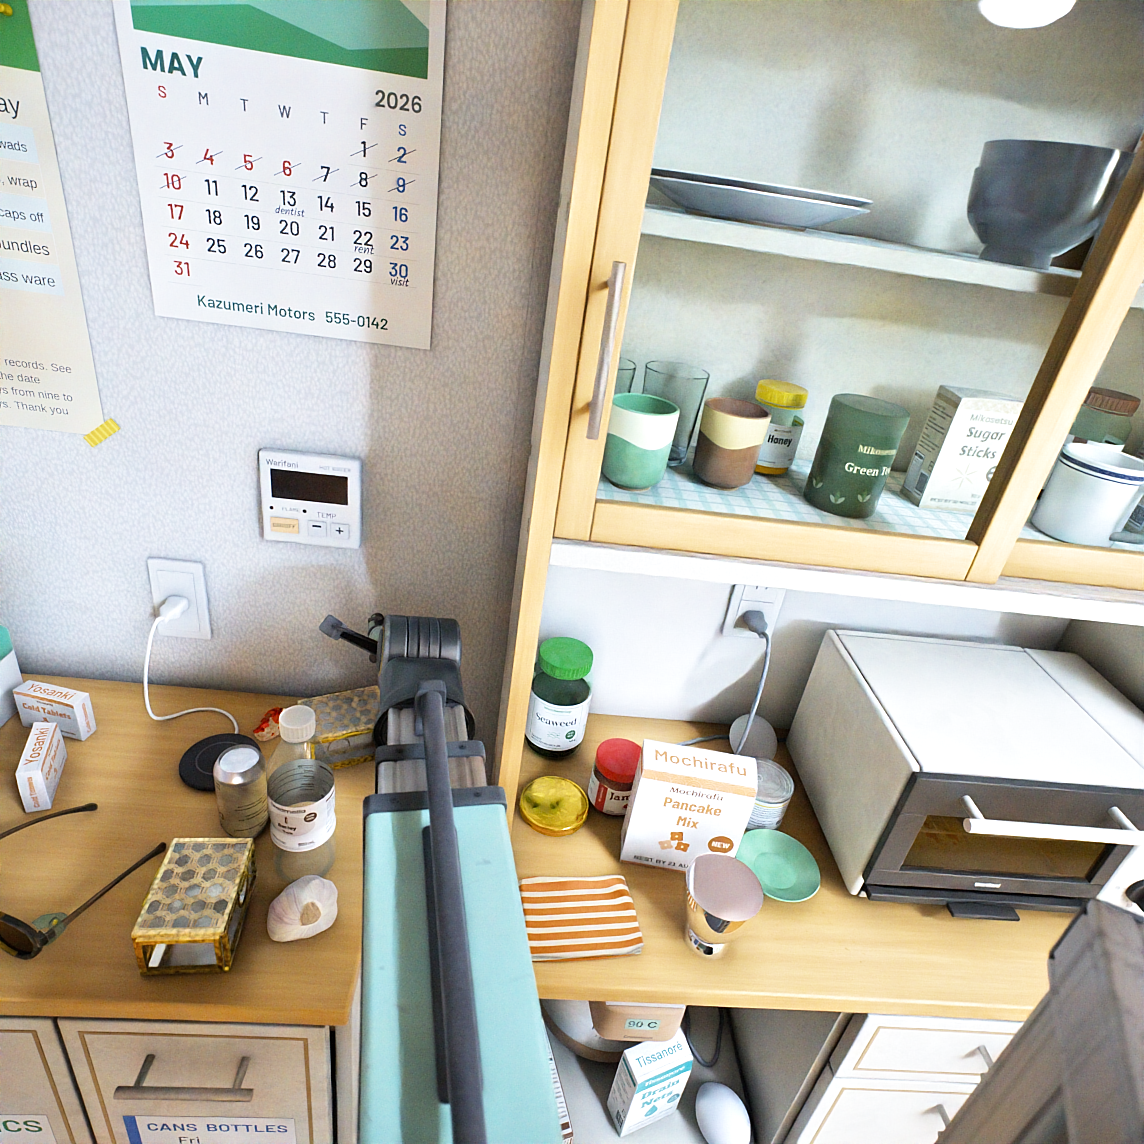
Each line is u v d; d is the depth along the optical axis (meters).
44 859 0.751
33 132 0.700
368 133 0.707
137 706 0.961
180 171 0.717
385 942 0.393
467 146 0.719
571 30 0.677
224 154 0.711
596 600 0.957
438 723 0.501
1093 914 0.312
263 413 0.840
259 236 0.747
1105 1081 0.263
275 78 0.683
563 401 0.528
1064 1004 0.309
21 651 0.985
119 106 0.693
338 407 0.840
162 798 0.838
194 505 0.892
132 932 0.638
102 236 0.746
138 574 0.935
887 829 0.745
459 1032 0.333
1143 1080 0.251
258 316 0.785
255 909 0.735
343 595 0.961
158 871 0.697
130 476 0.871
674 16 0.426
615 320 0.478
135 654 0.994
